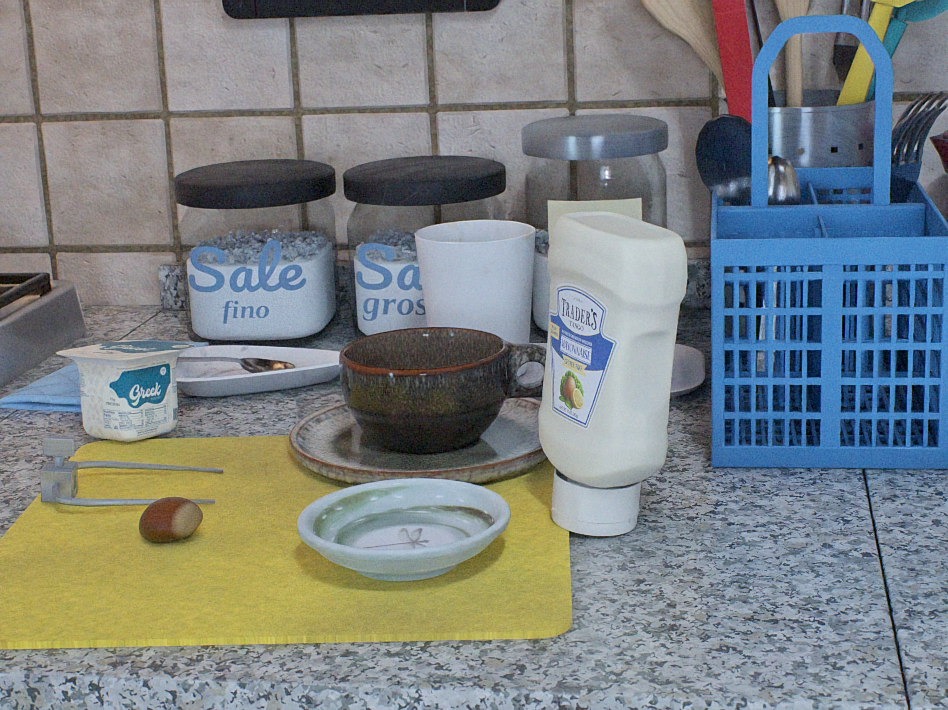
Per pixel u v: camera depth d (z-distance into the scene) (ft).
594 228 2.431
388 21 3.967
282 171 3.767
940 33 3.765
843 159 3.477
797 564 2.406
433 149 4.042
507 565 2.421
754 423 2.806
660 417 2.466
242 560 2.485
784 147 3.471
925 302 3.080
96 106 4.147
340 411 3.100
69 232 4.247
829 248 2.707
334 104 4.045
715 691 2.029
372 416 2.828
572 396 2.502
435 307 3.335
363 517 2.532
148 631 2.248
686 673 2.080
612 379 2.425
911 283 2.705
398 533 2.488
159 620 2.282
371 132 4.047
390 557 2.283
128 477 2.885
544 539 2.515
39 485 2.897
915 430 2.940
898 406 3.083
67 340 3.871
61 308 3.861
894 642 2.144
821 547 2.466
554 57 3.925
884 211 3.038
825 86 3.838
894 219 3.039
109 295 4.275
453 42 3.956
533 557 2.447
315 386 3.440
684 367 3.422
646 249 2.369
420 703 2.076
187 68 4.082
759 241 2.721
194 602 2.338
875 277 2.711
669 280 2.390
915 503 2.628
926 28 3.768
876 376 2.754
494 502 2.475
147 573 2.450
